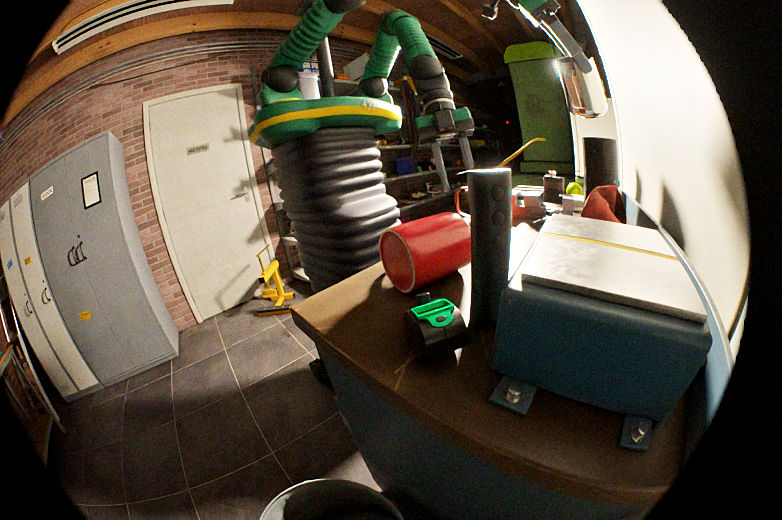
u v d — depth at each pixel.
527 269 0.132
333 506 0.425
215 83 1.587
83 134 0.814
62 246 0.676
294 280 2.533
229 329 1.748
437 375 0.165
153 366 1.253
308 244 0.884
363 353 0.204
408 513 0.463
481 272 0.185
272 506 0.285
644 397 0.050
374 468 0.414
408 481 0.274
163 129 1.395
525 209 0.487
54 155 0.597
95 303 0.913
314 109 0.549
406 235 0.259
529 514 0.085
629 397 0.061
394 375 0.174
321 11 0.349
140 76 1.055
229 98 1.724
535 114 1.847
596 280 0.098
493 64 3.289
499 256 0.173
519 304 0.122
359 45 2.488
